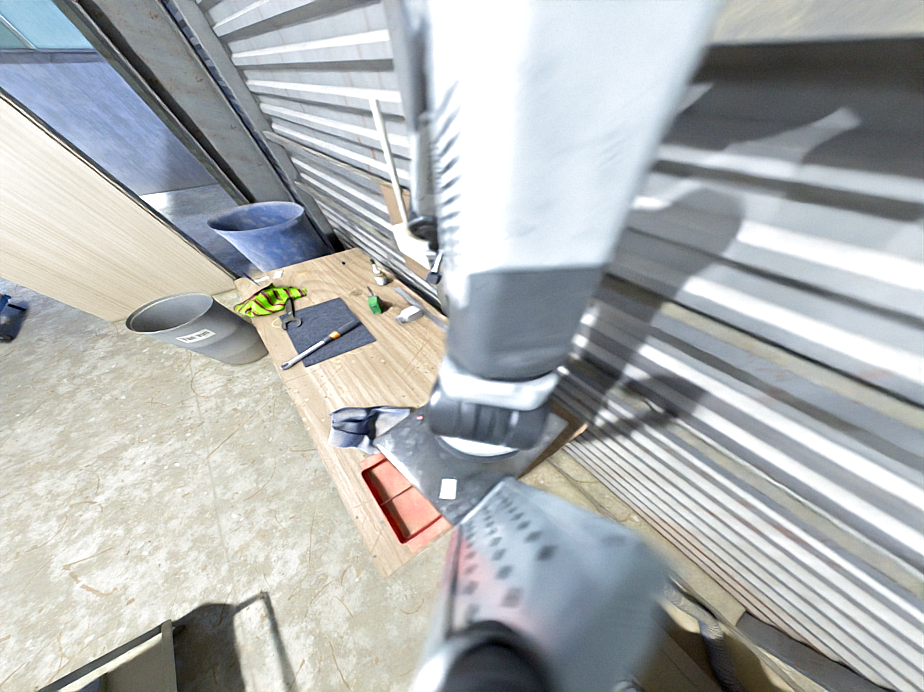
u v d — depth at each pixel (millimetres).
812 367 258
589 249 102
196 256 1993
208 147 1458
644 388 502
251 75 1056
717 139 224
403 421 385
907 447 228
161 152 3828
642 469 739
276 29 680
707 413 444
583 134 72
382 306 889
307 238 1279
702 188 265
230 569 1024
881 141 177
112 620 934
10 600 974
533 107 65
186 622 928
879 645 508
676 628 898
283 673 846
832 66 176
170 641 819
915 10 115
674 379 432
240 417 1467
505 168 74
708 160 237
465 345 138
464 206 87
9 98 1215
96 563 1043
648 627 60
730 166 229
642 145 78
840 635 570
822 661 651
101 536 1103
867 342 249
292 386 689
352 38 487
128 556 1056
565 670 56
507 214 84
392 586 983
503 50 58
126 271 1845
